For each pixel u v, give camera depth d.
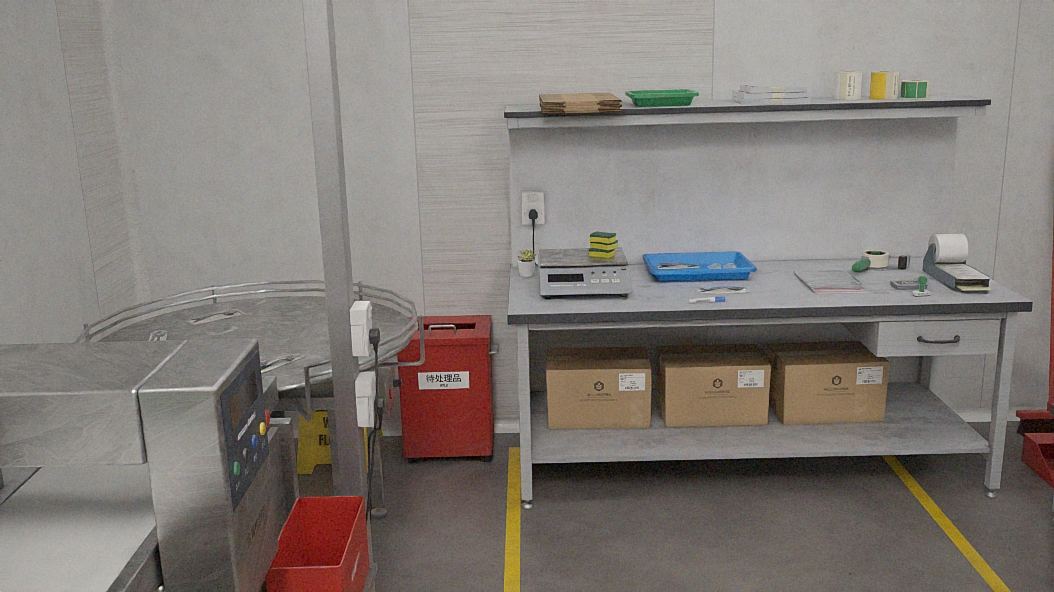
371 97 3.980
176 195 4.083
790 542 3.342
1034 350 4.255
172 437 1.688
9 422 1.681
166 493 1.715
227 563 1.750
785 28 3.910
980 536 3.348
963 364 4.272
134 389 1.670
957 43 3.924
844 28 3.910
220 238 4.130
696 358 3.875
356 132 4.016
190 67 3.950
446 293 4.191
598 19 3.901
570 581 3.143
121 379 1.715
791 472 3.858
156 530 1.802
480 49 3.931
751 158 3.956
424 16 3.899
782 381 3.818
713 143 3.940
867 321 3.442
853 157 3.954
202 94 3.977
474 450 3.998
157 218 4.108
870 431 3.755
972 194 4.080
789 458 3.982
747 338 4.242
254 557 1.866
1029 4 3.886
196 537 1.737
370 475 2.671
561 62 3.944
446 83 3.965
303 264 4.158
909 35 3.917
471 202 4.090
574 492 3.741
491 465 3.991
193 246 4.138
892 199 3.998
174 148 4.033
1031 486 3.692
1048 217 4.105
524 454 3.569
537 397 4.189
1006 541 3.312
